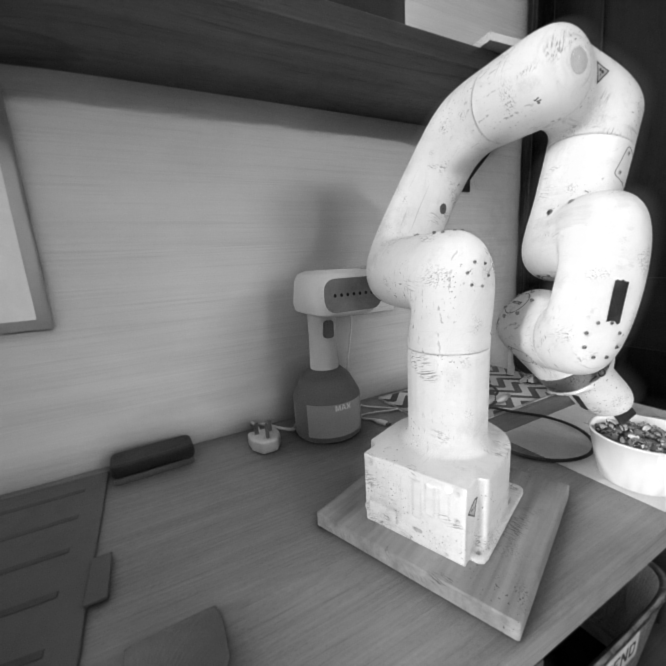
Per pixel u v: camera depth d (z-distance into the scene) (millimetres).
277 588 318
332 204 648
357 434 596
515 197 868
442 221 442
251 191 578
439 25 692
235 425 629
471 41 734
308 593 312
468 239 309
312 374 573
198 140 531
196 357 580
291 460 528
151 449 527
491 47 503
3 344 464
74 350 501
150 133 502
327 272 476
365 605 297
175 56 432
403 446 365
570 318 320
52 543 384
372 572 329
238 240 581
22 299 456
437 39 465
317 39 416
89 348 509
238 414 628
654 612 505
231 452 562
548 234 354
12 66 426
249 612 298
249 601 307
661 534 355
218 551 365
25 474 497
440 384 331
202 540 381
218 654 251
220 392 607
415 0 660
